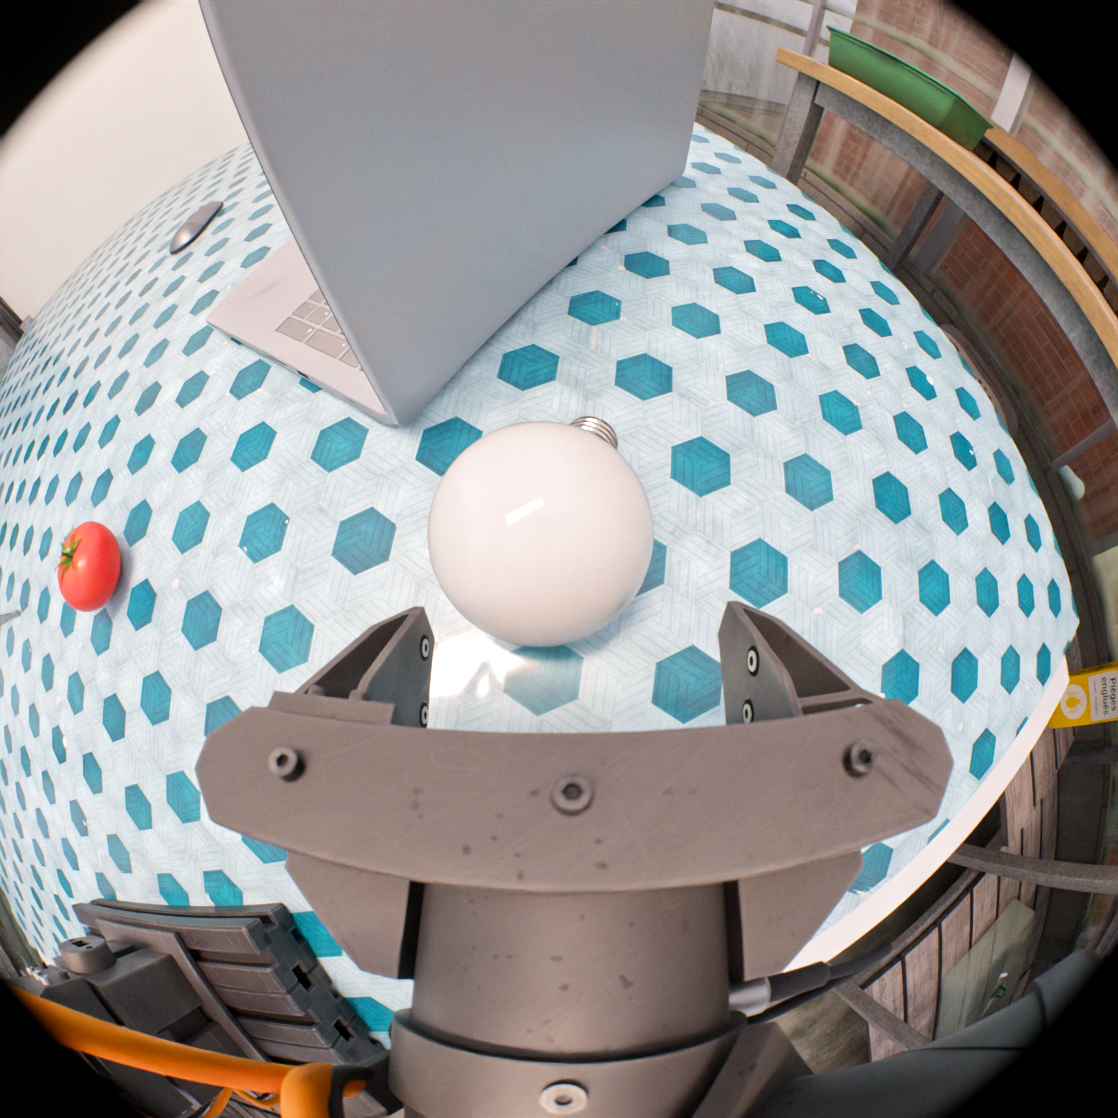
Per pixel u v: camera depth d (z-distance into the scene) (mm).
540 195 177
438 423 224
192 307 275
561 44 98
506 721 184
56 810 149
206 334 260
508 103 113
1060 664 175
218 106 332
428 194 125
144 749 174
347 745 54
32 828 136
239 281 278
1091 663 441
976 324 1180
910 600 194
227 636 194
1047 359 848
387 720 61
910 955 419
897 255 652
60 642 191
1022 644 181
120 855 149
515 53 91
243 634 195
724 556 202
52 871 126
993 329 1092
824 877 57
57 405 264
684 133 239
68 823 148
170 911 131
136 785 167
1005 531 204
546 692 187
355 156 89
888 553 201
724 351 237
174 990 79
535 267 221
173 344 262
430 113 94
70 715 176
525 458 130
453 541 133
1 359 995
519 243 193
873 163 1143
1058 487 509
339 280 122
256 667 190
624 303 248
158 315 280
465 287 184
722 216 284
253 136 58
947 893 485
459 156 121
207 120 348
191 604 199
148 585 203
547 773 50
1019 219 132
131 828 157
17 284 272
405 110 87
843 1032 517
